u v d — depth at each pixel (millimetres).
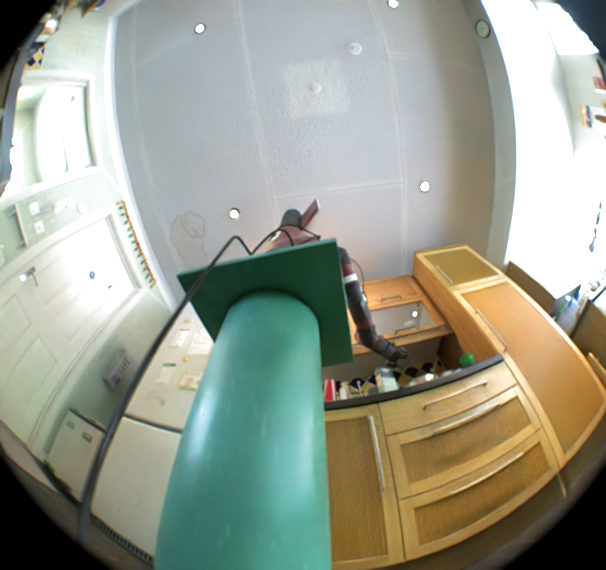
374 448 600
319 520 85
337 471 550
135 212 1846
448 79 1270
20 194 496
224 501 77
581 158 968
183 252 2084
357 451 607
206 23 1025
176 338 1185
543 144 1129
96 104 1078
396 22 1037
